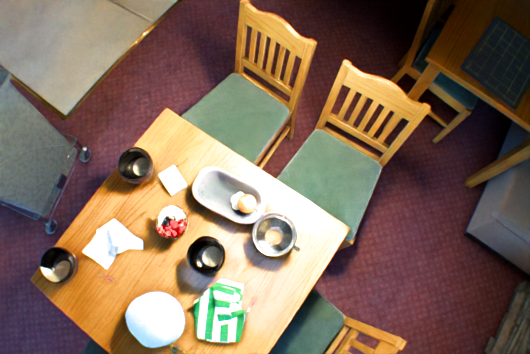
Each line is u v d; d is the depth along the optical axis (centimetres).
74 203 196.3
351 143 163.3
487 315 179.4
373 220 195.2
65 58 225.9
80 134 209.0
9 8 241.7
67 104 215.1
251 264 115.2
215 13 236.6
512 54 142.2
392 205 197.8
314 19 235.9
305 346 133.4
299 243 117.3
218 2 239.8
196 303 108.8
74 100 216.0
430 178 202.8
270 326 109.5
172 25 233.5
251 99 164.3
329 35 231.9
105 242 114.9
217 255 114.1
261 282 113.5
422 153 207.3
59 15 237.9
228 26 233.1
